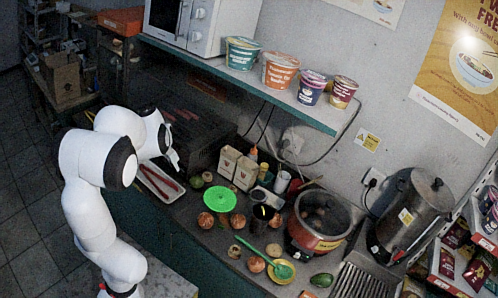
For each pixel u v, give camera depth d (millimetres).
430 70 852
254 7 1093
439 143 936
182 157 1241
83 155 461
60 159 464
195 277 1339
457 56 761
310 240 1014
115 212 1699
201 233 1095
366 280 1029
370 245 1056
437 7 732
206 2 902
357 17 939
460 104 823
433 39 796
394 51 912
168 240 1314
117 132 544
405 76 926
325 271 1065
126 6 1678
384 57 947
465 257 927
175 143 1349
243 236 1133
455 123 862
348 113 956
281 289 963
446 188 871
